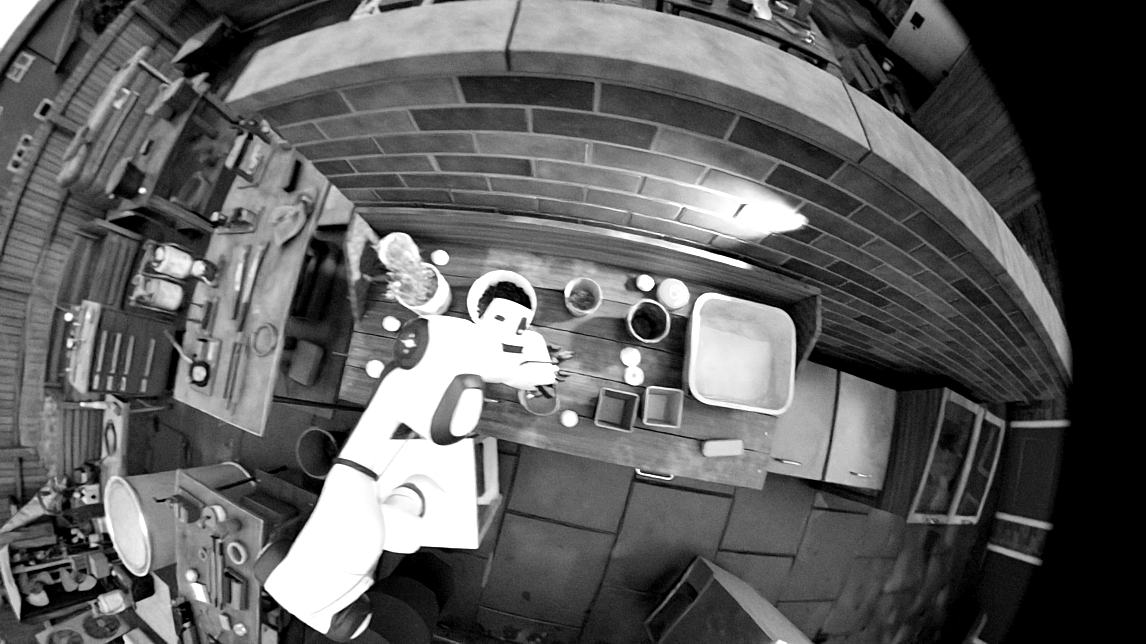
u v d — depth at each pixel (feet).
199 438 7.660
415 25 1.297
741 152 1.330
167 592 7.857
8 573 4.239
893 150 0.628
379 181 2.769
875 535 3.635
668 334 2.823
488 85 1.495
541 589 5.482
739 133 1.210
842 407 2.868
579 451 2.939
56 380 9.048
